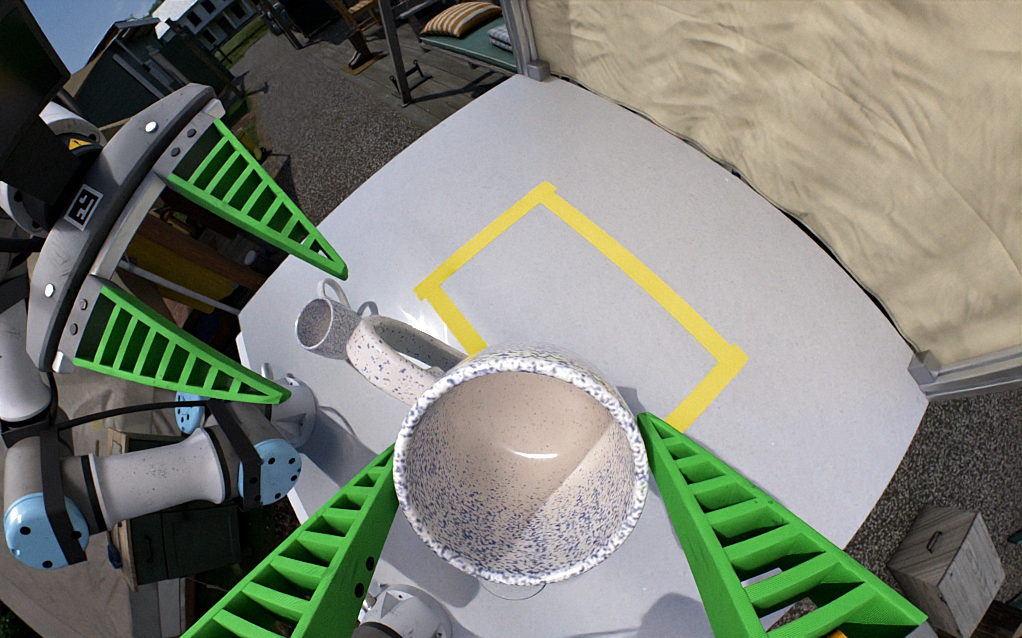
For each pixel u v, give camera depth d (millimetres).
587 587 307
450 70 2111
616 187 471
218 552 1002
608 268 433
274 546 1212
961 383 176
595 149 505
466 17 1284
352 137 2091
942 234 169
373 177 612
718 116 379
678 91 400
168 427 1388
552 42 523
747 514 54
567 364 89
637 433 83
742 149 393
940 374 221
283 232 101
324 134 2246
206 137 88
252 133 2891
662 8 300
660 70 396
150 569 621
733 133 381
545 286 445
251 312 583
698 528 55
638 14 336
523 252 470
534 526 120
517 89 608
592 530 99
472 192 530
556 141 530
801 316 345
